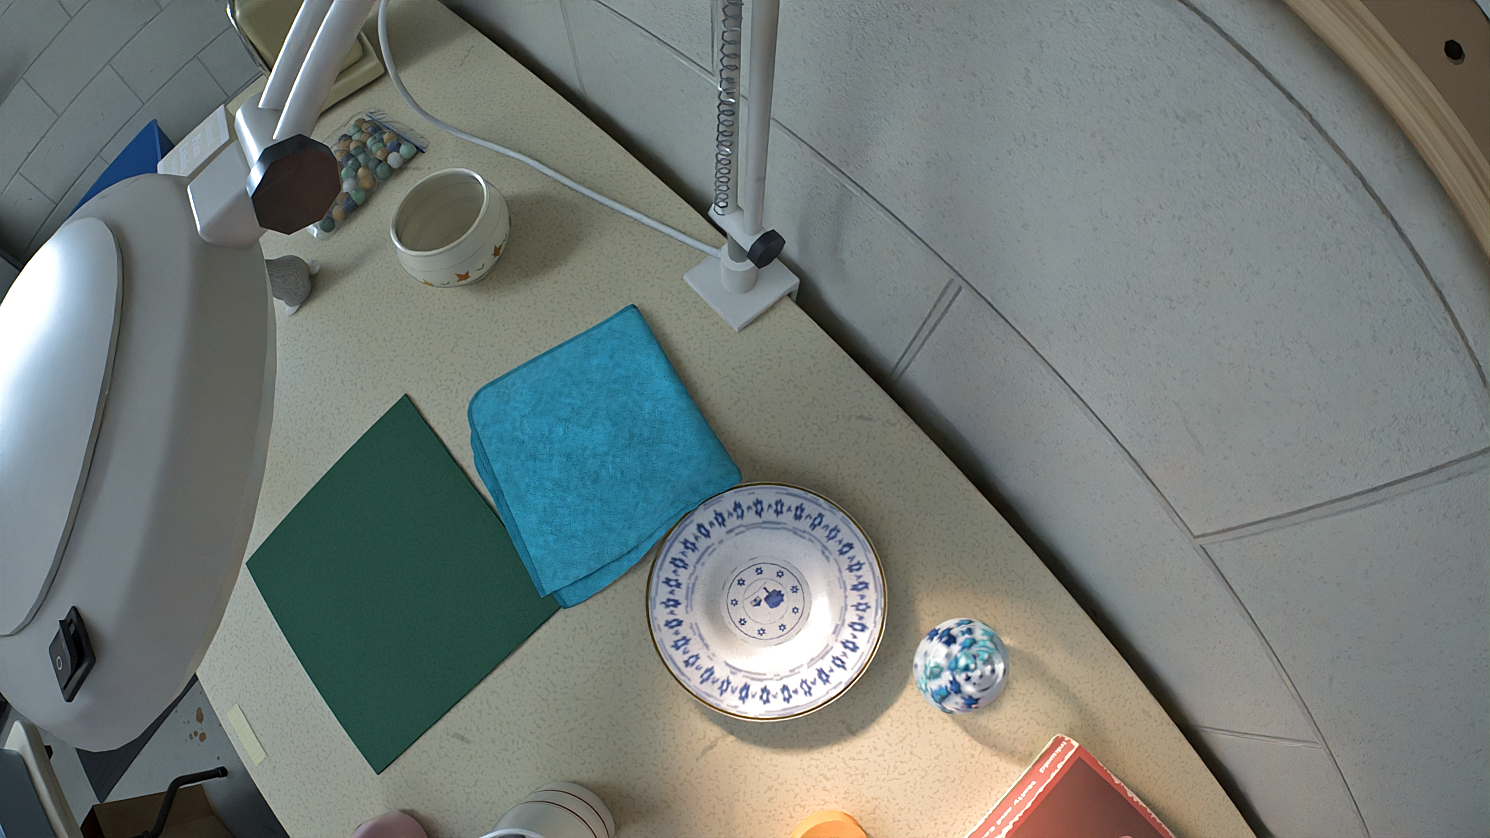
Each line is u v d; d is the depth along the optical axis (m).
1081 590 0.431
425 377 0.425
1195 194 0.165
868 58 0.248
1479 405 0.092
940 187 0.278
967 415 0.412
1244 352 0.187
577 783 0.353
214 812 1.056
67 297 0.095
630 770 0.357
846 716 0.367
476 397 0.417
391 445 0.408
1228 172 0.147
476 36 0.530
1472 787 0.113
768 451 0.413
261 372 0.124
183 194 0.119
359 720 0.355
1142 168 0.178
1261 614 0.256
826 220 0.384
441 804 0.345
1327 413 0.162
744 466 0.410
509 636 0.375
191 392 0.105
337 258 0.454
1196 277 0.188
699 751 0.361
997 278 0.292
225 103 1.187
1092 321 0.255
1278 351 0.171
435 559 0.387
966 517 0.402
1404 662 0.161
